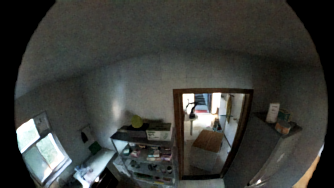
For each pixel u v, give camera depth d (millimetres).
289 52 263
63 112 967
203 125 4152
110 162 1512
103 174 1221
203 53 922
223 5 184
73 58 438
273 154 470
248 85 937
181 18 338
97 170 1161
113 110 1381
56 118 797
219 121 3600
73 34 189
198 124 4289
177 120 1240
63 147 841
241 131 1160
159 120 1298
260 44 443
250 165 810
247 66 860
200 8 240
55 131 737
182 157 1693
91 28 234
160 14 294
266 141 628
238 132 1248
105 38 396
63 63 400
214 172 1841
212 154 1712
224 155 2306
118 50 689
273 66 738
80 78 1298
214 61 931
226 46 734
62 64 403
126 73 1138
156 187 1480
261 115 860
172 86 1111
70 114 1132
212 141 1980
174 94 1128
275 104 623
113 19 246
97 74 1209
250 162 831
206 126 3907
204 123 4315
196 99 7398
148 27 409
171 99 1169
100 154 1590
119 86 1218
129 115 1355
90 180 894
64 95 986
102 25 256
